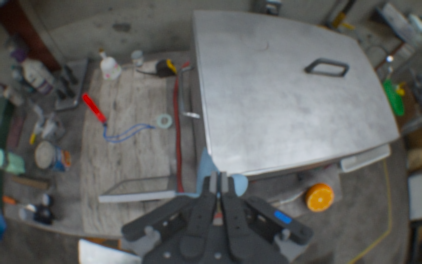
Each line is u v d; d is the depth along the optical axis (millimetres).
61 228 436
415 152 1575
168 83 661
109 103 610
